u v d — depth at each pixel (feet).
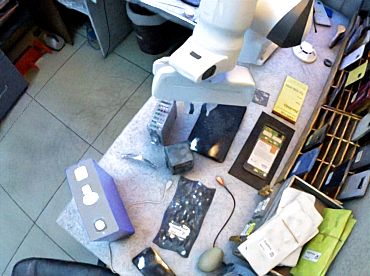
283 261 1.753
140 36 5.431
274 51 3.136
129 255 2.371
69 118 5.480
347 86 2.740
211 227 2.472
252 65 3.054
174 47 5.922
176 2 3.381
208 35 1.366
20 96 5.659
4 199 4.865
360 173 1.925
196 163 2.669
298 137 2.775
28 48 6.109
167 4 3.364
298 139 2.768
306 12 1.303
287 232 1.772
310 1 1.289
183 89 1.722
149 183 2.598
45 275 2.971
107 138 5.347
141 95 5.667
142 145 2.719
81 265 3.099
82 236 2.412
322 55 3.155
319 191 1.969
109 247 2.376
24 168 5.101
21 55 6.042
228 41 1.368
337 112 2.472
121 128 5.420
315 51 3.121
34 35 6.174
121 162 2.659
